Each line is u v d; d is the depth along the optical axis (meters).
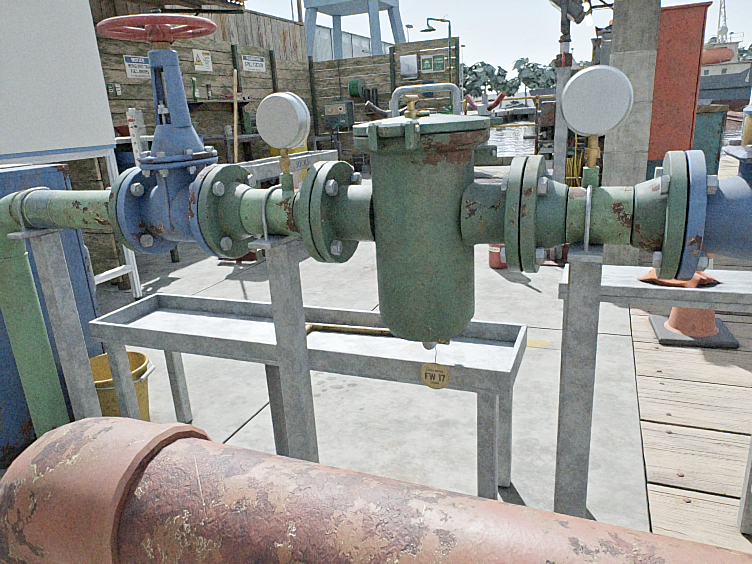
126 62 6.088
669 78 3.173
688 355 2.096
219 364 2.276
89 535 0.307
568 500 0.995
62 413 1.565
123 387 1.579
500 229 0.871
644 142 2.661
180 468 0.319
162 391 2.075
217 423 1.829
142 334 1.466
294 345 1.129
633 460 1.510
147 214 1.133
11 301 1.427
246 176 1.137
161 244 1.207
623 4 2.527
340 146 9.526
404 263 0.910
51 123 2.588
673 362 2.050
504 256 0.862
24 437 1.668
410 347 1.347
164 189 1.085
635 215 0.793
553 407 1.797
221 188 1.049
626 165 2.721
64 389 1.785
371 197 0.947
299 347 1.142
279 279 1.093
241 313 1.644
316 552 0.267
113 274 3.010
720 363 2.019
